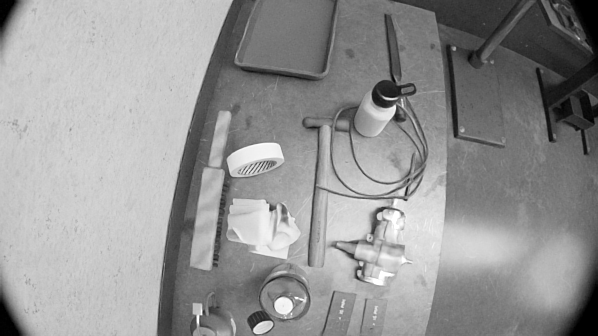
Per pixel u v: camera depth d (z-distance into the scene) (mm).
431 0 1587
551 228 1417
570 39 675
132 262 417
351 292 586
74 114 254
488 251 1406
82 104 265
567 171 1512
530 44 1583
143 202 449
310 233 618
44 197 216
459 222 1453
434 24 755
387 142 665
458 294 1354
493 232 1432
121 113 352
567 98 1371
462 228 1445
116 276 366
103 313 319
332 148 651
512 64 1719
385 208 597
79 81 251
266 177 647
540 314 1268
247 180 646
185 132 593
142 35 356
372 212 627
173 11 424
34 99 185
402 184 641
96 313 301
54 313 212
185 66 529
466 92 1579
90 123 287
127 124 373
